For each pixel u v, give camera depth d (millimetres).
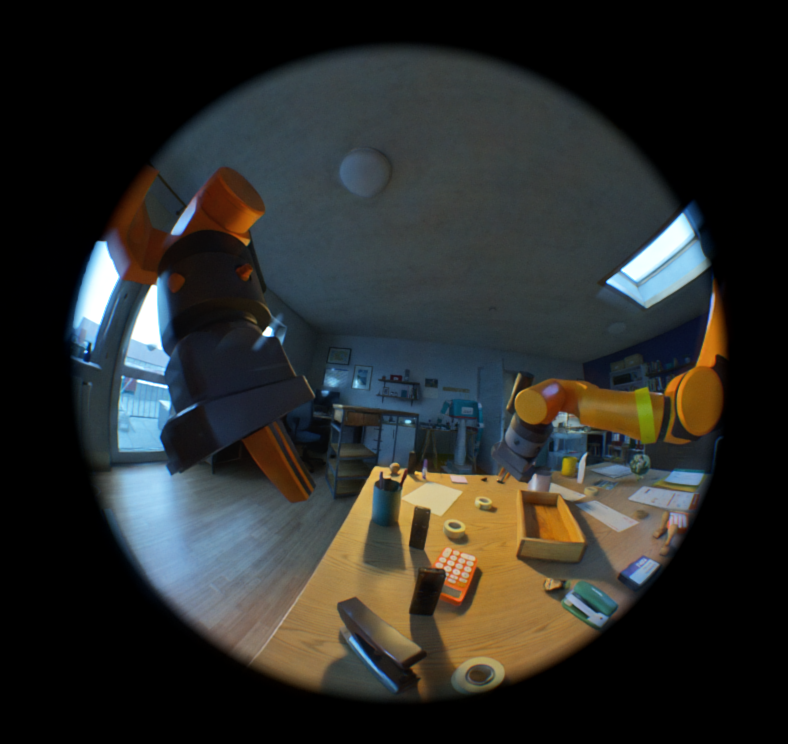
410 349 3662
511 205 845
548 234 950
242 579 337
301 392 125
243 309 90
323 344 3805
